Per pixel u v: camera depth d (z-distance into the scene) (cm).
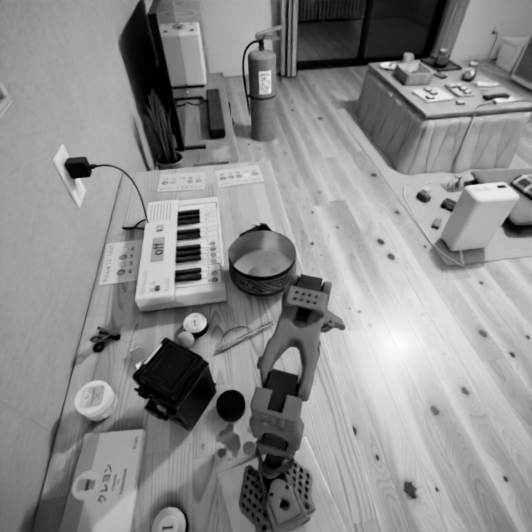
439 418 126.8
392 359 143.3
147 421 58.1
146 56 182.0
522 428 124.0
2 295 48.5
